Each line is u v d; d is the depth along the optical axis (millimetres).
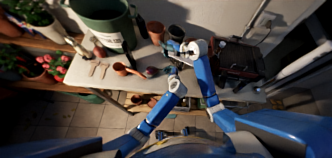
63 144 140
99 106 1315
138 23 618
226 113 407
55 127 1163
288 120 175
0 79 836
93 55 602
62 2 450
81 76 553
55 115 1198
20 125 1112
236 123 242
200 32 777
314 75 1249
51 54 1012
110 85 567
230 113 395
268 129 165
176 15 675
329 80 1327
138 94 1230
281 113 210
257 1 599
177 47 445
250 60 710
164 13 666
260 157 156
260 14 651
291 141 136
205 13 661
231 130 320
